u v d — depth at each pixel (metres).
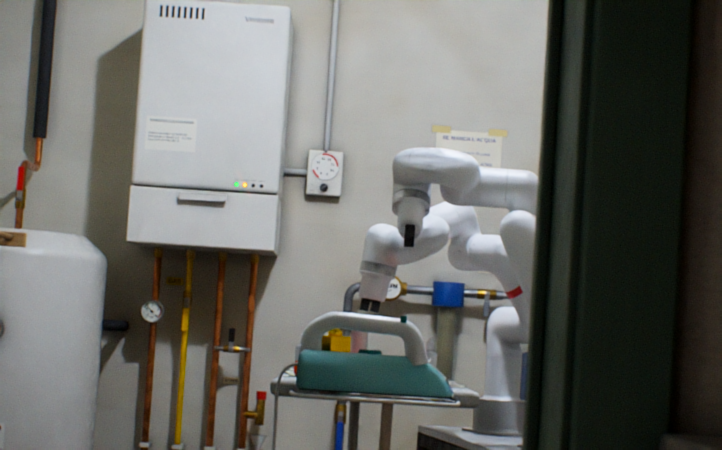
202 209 5.292
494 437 3.794
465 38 5.670
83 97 5.639
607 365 1.548
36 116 5.567
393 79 5.658
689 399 1.564
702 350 1.566
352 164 5.639
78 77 5.643
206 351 5.594
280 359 5.596
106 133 5.633
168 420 5.579
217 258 5.613
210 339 5.597
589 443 1.544
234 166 5.302
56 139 5.630
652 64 1.566
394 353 5.603
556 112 1.753
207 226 5.289
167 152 5.301
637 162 1.560
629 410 1.546
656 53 1.566
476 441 3.595
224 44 5.324
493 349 3.982
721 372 1.565
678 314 1.568
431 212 3.846
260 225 5.292
